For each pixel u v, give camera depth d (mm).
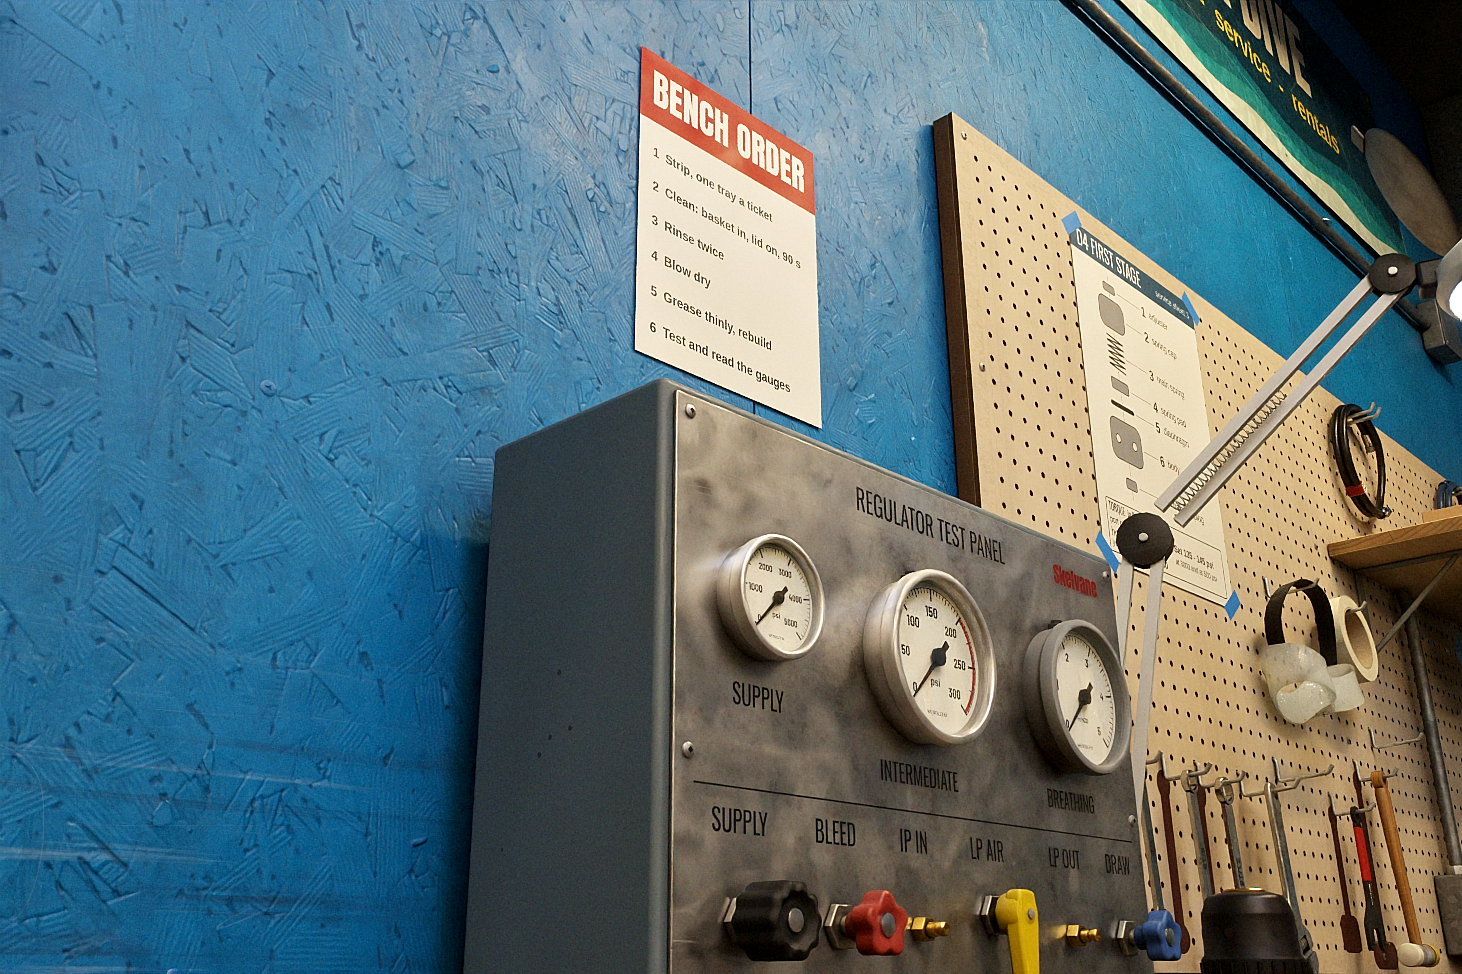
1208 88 2047
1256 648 1593
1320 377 1155
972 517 905
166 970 635
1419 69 3183
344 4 862
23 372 657
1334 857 1606
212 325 737
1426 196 1141
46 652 632
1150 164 1810
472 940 712
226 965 656
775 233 1139
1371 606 1928
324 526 756
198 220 747
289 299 777
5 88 686
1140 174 1775
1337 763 1687
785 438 779
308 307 785
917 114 1376
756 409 1065
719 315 1057
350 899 712
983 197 1377
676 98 1087
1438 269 1126
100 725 642
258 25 810
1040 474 1318
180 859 653
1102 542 1372
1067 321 1446
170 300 723
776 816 694
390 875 732
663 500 697
